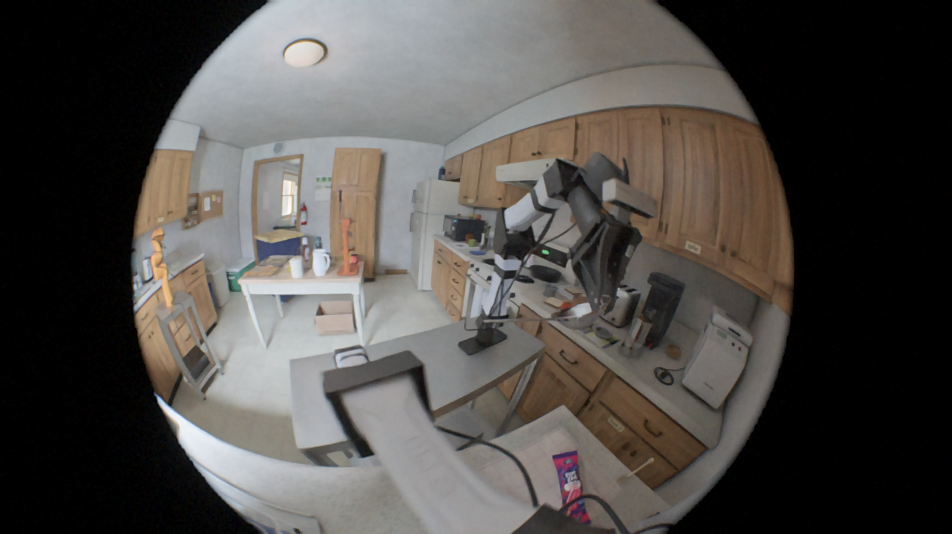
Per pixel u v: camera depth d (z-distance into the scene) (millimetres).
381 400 126
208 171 939
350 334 1893
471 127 2263
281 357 1283
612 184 182
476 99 1487
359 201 2667
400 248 3600
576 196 299
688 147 385
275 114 1151
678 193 508
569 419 388
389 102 1568
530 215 456
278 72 523
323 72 791
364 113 1779
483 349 685
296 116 1407
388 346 632
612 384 605
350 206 2635
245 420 552
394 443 94
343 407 135
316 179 2591
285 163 3602
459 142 2697
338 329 1829
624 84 553
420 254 2932
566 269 1477
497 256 579
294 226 3798
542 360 1008
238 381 792
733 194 222
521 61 812
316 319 1680
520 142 1511
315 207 2746
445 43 706
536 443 331
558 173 310
